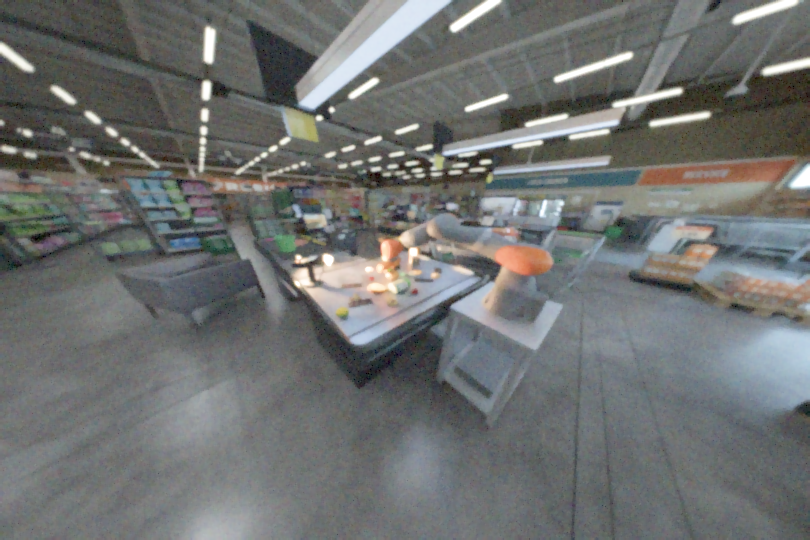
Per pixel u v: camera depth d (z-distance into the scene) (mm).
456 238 811
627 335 1708
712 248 2359
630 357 1464
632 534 681
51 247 3867
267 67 1192
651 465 861
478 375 1083
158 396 1133
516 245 746
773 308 1989
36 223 3846
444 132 2626
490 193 10785
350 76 1058
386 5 705
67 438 931
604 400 1142
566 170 8394
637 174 7053
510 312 842
